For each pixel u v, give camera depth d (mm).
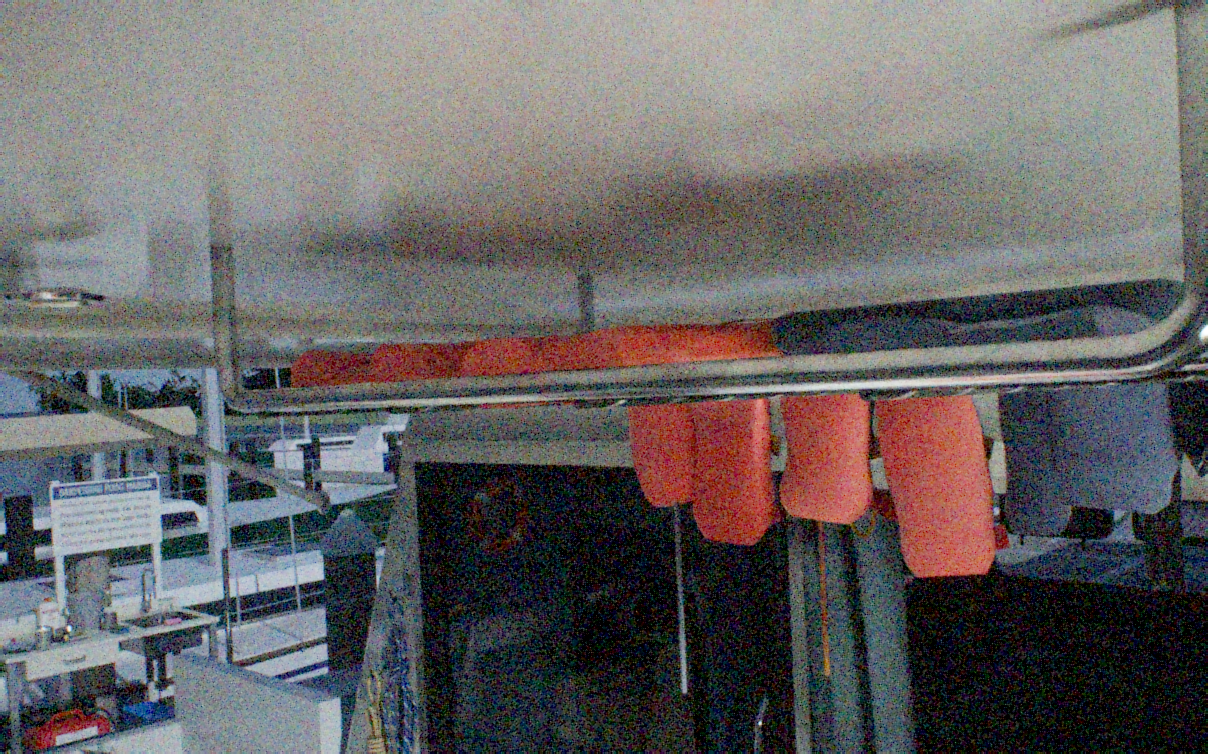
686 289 1448
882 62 448
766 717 1946
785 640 1921
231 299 885
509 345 715
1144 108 547
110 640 5446
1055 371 408
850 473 1024
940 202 815
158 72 419
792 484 1062
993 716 3949
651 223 856
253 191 659
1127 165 699
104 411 2588
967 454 943
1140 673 4514
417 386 693
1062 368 405
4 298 906
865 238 1004
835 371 474
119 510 6062
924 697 4124
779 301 1733
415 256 993
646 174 660
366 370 841
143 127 499
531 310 1695
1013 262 1281
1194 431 813
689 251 1044
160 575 6232
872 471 1764
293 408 806
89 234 792
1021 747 4215
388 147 560
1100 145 633
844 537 2147
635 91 475
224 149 549
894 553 2083
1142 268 1418
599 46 411
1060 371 407
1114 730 4380
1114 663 4597
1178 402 820
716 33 402
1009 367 420
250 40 387
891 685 2043
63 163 564
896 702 2043
